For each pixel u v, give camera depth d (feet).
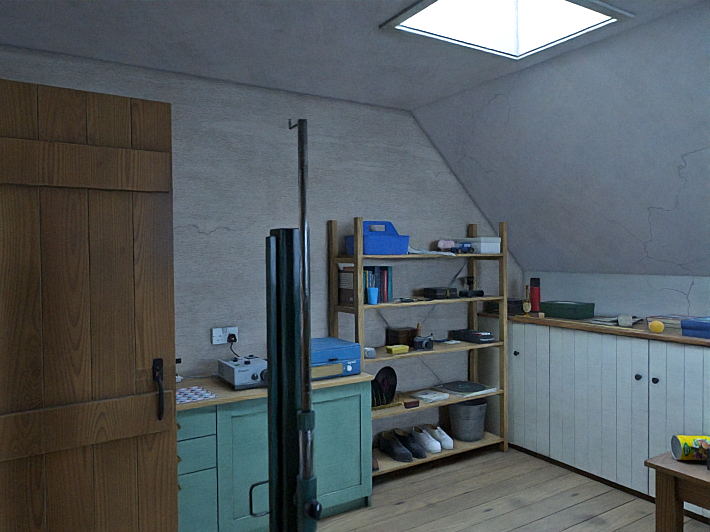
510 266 14.183
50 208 5.252
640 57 8.114
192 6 7.047
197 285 9.869
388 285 11.100
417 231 12.537
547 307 12.387
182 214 9.711
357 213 11.665
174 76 9.606
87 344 5.449
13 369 5.099
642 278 11.657
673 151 8.956
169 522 5.924
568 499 10.051
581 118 9.597
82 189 5.406
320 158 11.172
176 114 9.633
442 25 8.096
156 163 5.730
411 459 11.070
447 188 13.002
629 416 10.146
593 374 10.770
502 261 12.368
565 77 9.172
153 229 5.791
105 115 5.515
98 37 8.020
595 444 10.762
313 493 3.227
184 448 8.002
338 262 10.935
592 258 12.274
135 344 5.706
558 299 13.492
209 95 9.940
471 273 13.227
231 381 8.770
